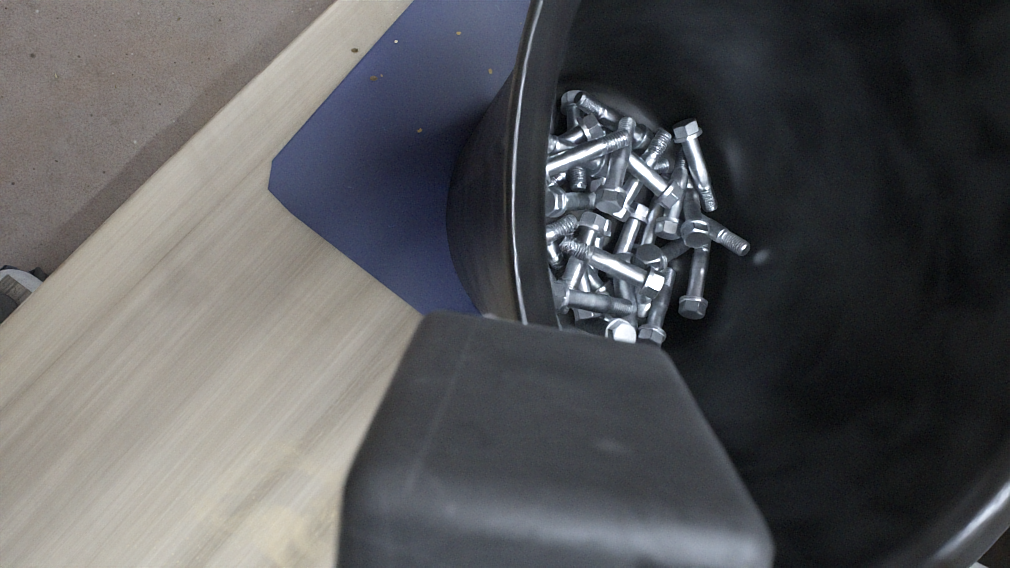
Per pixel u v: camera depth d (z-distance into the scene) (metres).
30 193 1.002
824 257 0.373
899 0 0.279
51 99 1.002
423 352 0.058
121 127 1.043
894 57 0.303
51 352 0.337
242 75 1.106
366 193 0.391
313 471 0.395
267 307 0.377
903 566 0.224
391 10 0.390
